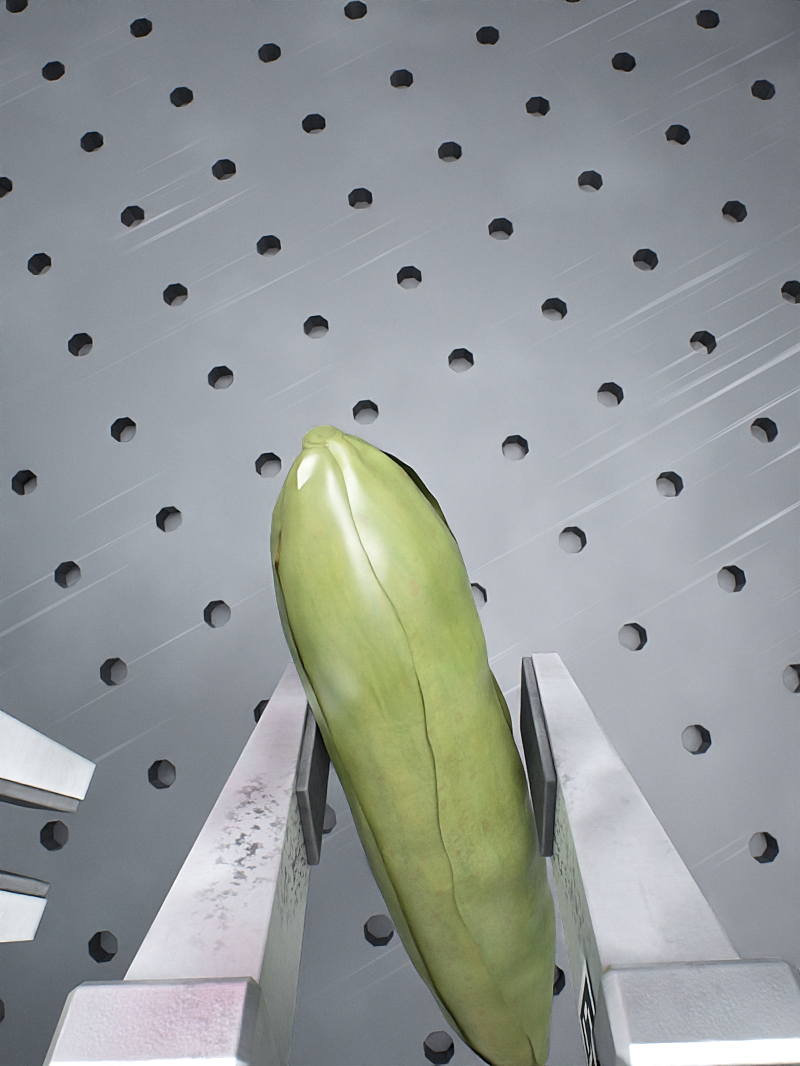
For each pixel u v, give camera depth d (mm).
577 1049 323
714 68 416
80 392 389
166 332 394
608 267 394
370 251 400
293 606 127
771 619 356
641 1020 92
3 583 370
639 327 387
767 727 347
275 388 386
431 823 141
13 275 403
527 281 394
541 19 425
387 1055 324
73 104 423
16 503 378
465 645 133
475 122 413
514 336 388
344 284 397
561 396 381
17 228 409
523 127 412
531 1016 175
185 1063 90
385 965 332
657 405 379
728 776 343
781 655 353
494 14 427
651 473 372
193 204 408
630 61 423
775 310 387
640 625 357
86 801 349
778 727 347
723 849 337
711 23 430
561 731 140
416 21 427
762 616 357
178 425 384
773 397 378
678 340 385
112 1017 95
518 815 151
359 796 144
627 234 398
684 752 346
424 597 125
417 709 130
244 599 365
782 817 339
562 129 411
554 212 401
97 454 382
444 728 134
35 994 333
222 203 408
